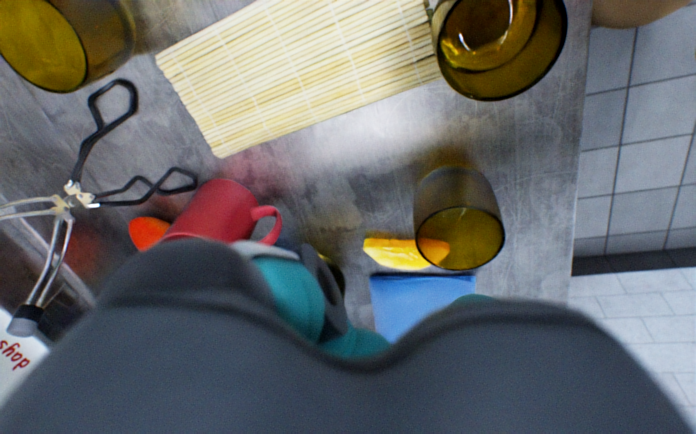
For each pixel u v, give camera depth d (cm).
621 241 149.4
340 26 32.1
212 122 39.1
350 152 40.0
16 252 39.7
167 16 34.5
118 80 38.5
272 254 6.9
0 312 36.6
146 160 44.6
